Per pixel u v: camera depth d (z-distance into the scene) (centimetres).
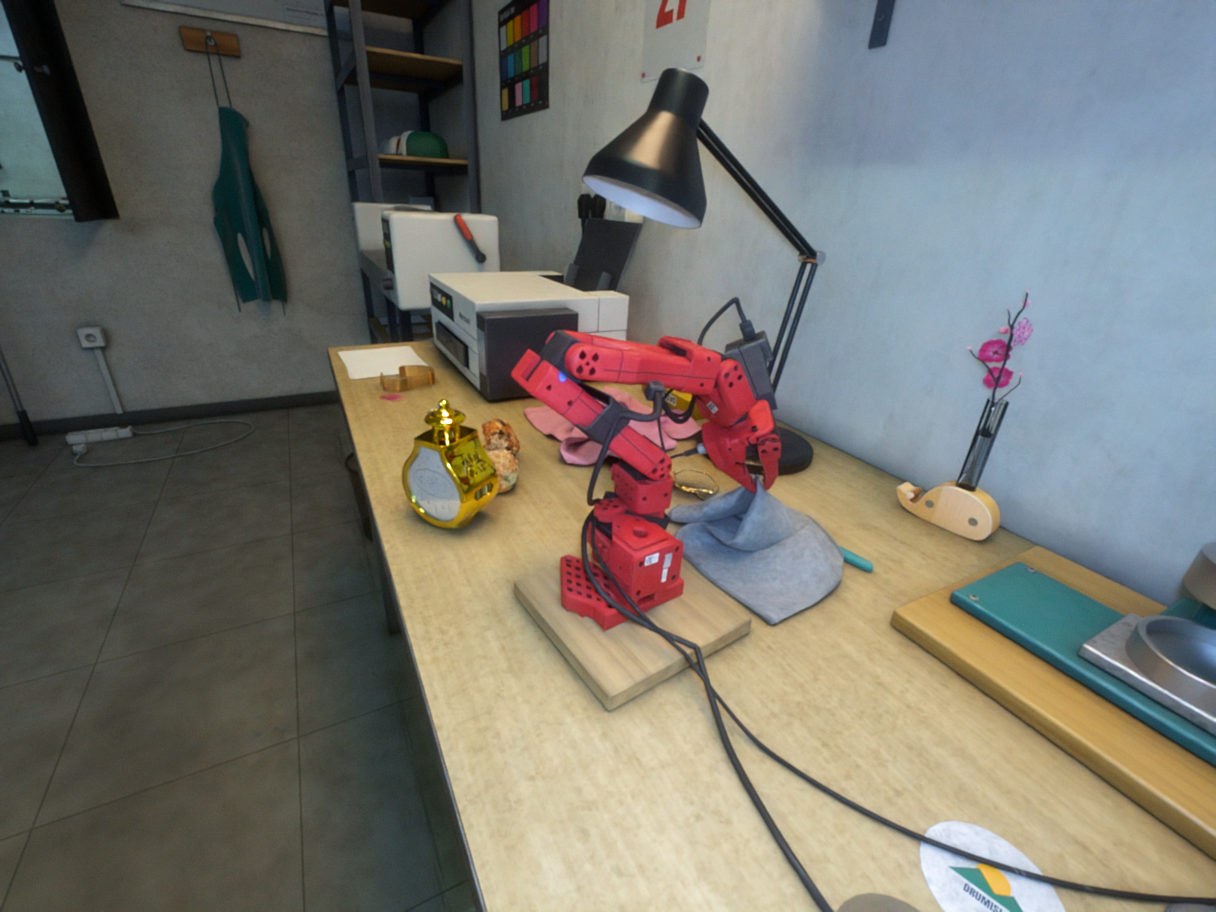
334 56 242.3
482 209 217.5
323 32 247.0
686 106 53.4
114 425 268.9
